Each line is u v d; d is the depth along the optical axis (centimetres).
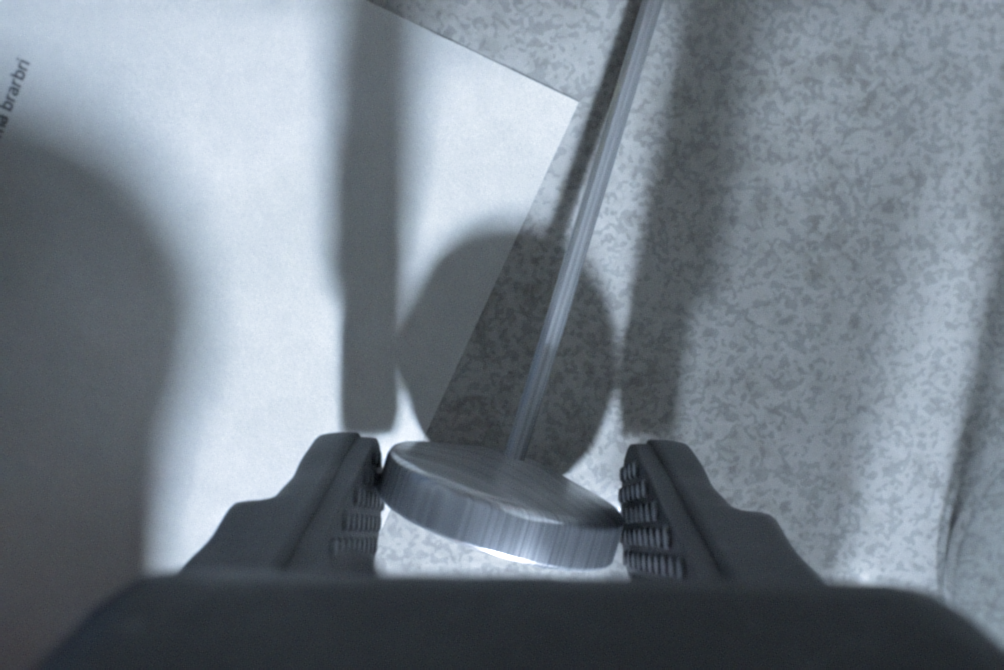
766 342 15.9
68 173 15.1
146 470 15.8
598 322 15.7
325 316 15.5
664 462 12.7
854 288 15.8
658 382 15.9
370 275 15.5
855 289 15.8
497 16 15.0
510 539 11.6
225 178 15.2
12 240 15.2
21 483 15.8
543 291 15.6
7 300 15.3
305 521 10.1
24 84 14.8
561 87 15.2
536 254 15.5
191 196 15.2
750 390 16.0
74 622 16.1
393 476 12.7
